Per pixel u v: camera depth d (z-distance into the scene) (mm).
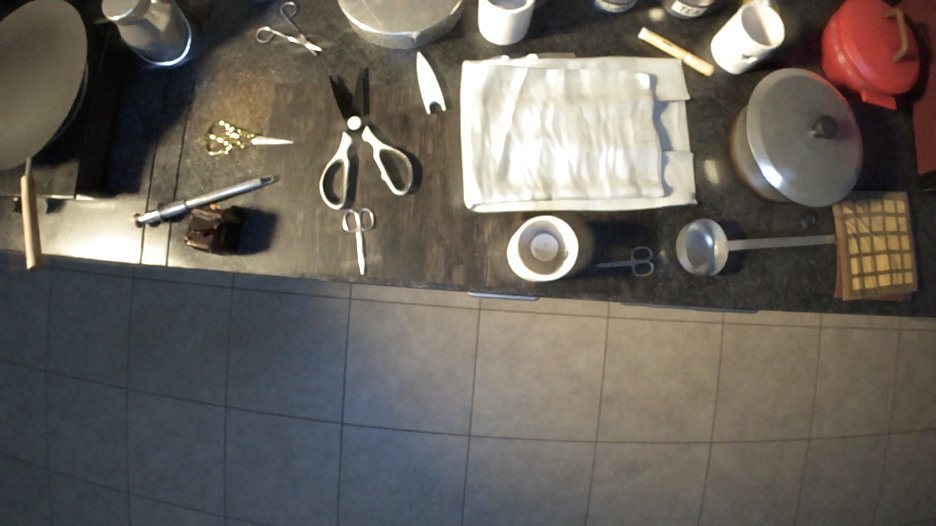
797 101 557
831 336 1458
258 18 700
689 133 664
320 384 1509
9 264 1583
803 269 643
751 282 645
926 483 1391
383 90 682
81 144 615
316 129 681
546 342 1495
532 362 1492
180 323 1540
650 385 1473
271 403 1510
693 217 655
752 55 652
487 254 660
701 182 658
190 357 1530
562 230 589
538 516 1454
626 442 1462
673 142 661
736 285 645
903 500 1392
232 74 694
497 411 1485
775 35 596
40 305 1565
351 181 674
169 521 1490
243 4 703
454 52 684
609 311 1495
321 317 1525
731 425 1451
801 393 1448
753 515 1422
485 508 1462
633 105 647
